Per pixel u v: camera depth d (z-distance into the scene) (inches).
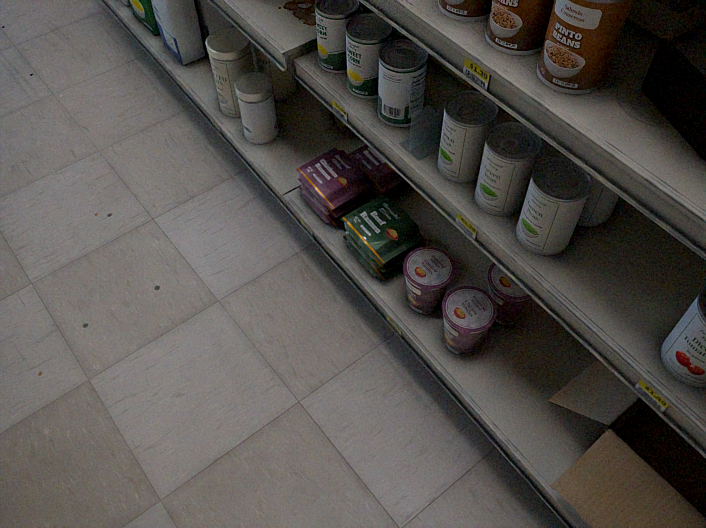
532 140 33.97
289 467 46.69
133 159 66.25
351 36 39.66
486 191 35.63
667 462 40.36
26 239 60.03
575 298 33.03
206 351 52.56
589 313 32.47
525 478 41.38
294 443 47.77
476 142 35.62
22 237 60.18
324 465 46.74
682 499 33.86
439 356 45.31
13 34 80.01
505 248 35.06
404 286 48.96
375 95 42.76
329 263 57.79
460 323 42.08
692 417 29.07
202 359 52.13
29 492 45.90
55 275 57.46
